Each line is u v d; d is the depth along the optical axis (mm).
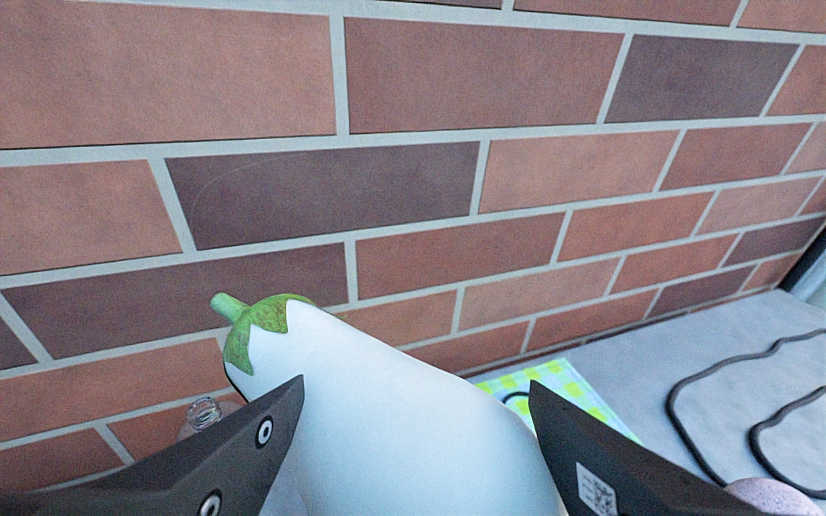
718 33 288
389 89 225
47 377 253
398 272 312
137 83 181
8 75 164
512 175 296
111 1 162
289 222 251
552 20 236
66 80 172
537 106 268
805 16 310
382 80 221
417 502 88
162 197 214
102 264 224
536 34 238
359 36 203
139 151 198
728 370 396
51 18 159
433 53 222
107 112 184
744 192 432
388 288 319
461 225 307
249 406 95
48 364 248
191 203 222
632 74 282
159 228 224
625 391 367
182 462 71
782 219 505
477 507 86
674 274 486
